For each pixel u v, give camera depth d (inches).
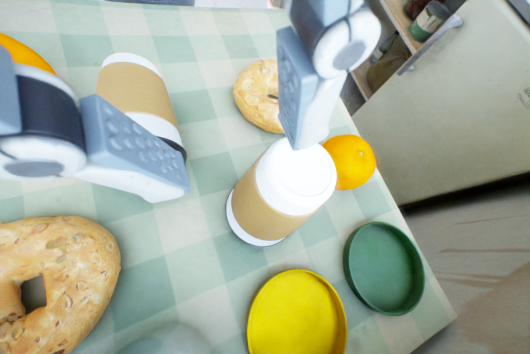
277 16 12.81
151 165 2.22
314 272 7.79
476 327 9.10
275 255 8.16
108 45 9.32
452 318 9.16
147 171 2.11
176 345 6.54
